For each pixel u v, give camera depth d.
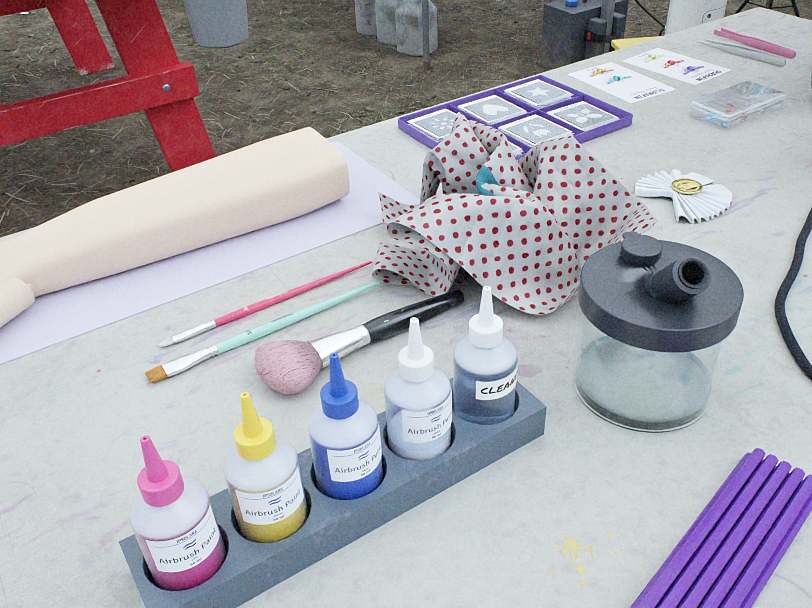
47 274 0.585
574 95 0.871
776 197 0.683
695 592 0.367
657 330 0.414
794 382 0.496
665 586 0.371
